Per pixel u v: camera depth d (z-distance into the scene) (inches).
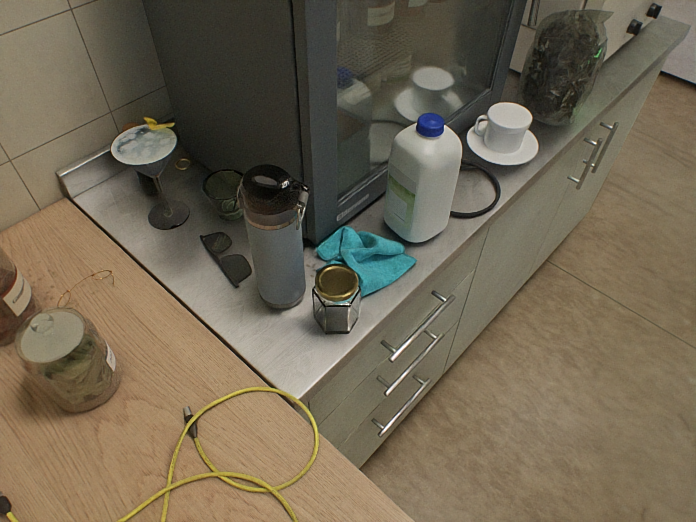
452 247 39.07
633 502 61.01
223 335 34.02
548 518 59.78
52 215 40.46
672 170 97.96
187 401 31.15
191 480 28.02
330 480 28.45
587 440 65.52
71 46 36.19
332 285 31.53
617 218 89.88
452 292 47.97
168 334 34.00
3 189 37.97
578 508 60.50
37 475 28.37
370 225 40.34
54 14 34.33
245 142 36.52
